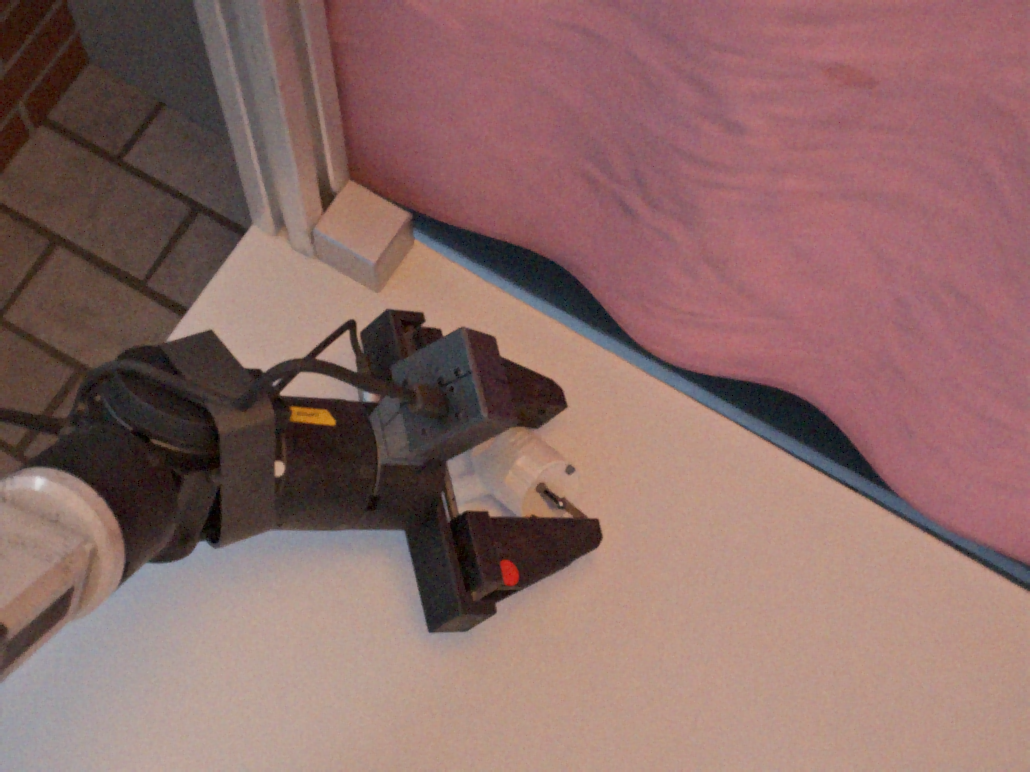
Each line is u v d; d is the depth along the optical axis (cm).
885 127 69.4
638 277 90.5
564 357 96.7
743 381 177.9
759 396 178.8
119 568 67.4
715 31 68.0
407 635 91.4
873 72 66.2
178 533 74.2
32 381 185.5
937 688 90.7
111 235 191.1
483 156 90.5
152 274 189.8
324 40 83.4
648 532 93.4
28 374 185.7
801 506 93.9
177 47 181.6
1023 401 77.8
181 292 188.9
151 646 91.1
